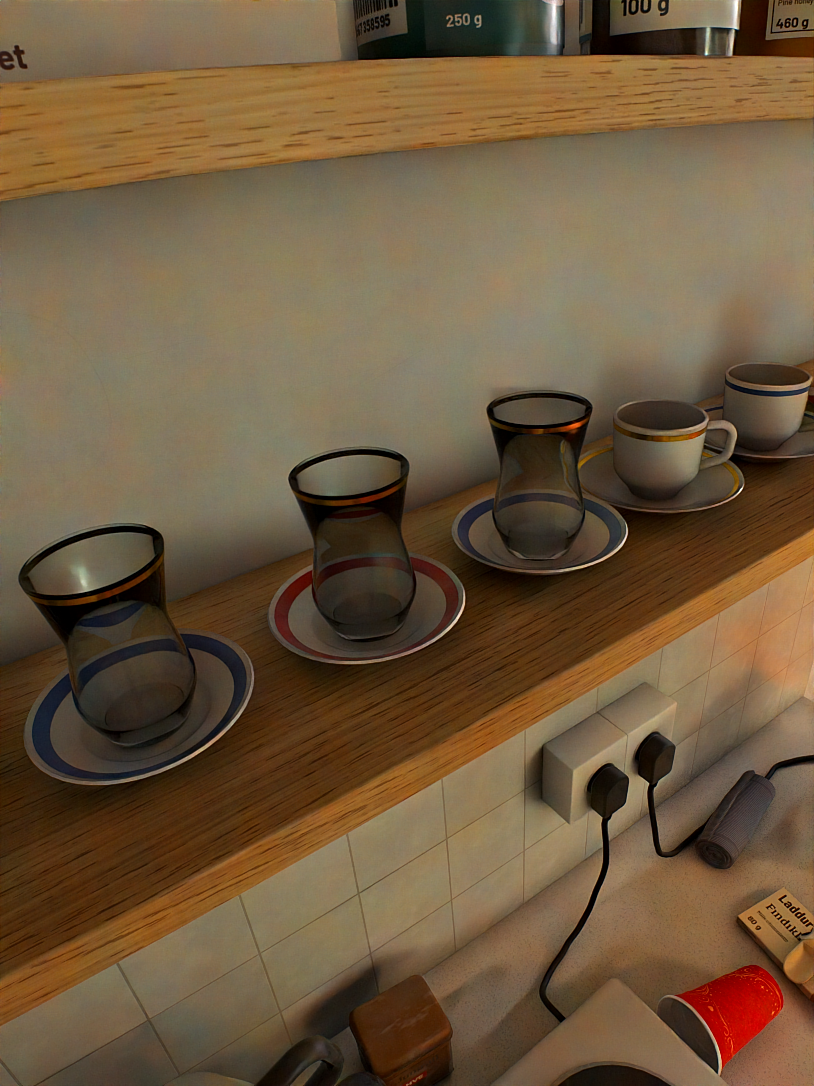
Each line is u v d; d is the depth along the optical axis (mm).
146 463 408
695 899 824
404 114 204
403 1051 630
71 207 339
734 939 778
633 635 380
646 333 597
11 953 249
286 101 185
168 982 561
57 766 305
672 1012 697
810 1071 654
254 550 469
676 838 899
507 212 477
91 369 372
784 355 726
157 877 273
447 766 333
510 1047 704
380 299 450
